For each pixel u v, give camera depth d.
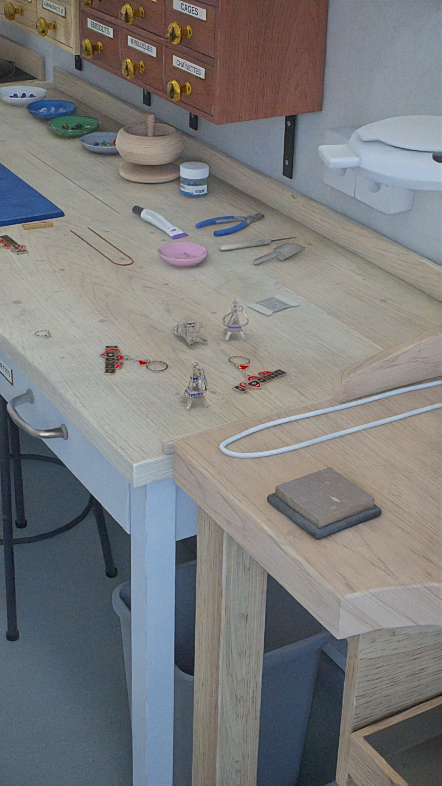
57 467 3.027
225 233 2.008
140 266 1.887
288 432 1.307
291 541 1.131
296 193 2.065
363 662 1.118
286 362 1.611
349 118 1.921
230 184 2.237
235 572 1.303
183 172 2.156
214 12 1.821
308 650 1.846
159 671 1.560
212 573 1.317
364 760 1.123
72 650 2.428
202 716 1.420
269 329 1.699
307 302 1.783
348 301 1.790
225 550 1.283
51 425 1.655
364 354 1.638
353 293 1.816
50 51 2.835
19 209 2.074
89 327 1.690
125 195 2.172
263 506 1.181
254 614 1.344
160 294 1.795
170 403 1.505
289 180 2.101
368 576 1.086
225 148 2.260
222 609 1.317
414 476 1.235
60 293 1.789
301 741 1.958
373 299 1.799
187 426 1.456
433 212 1.796
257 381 1.556
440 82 1.724
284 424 1.322
